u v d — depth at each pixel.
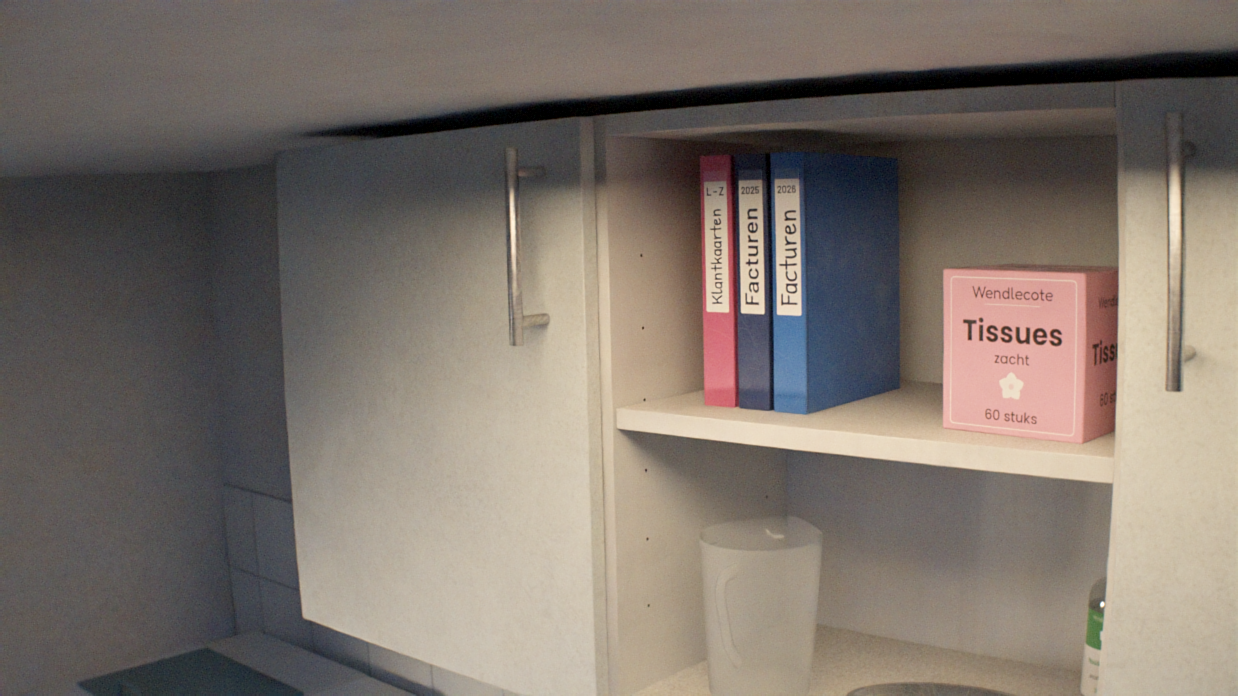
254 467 1.995
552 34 0.657
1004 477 1.117
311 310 1.291
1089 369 0.825
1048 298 0.835
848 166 1.030
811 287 0.991
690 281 1.130
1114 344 0.856
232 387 2.016
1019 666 1.106
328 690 1.703
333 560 1.311
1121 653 0.753
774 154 0.989
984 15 0.591
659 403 1.076
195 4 0.502
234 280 1.982
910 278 1.164
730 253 1.028
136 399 1.924
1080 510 1.068
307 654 1.853
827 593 1.258
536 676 1.119
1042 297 0.839
